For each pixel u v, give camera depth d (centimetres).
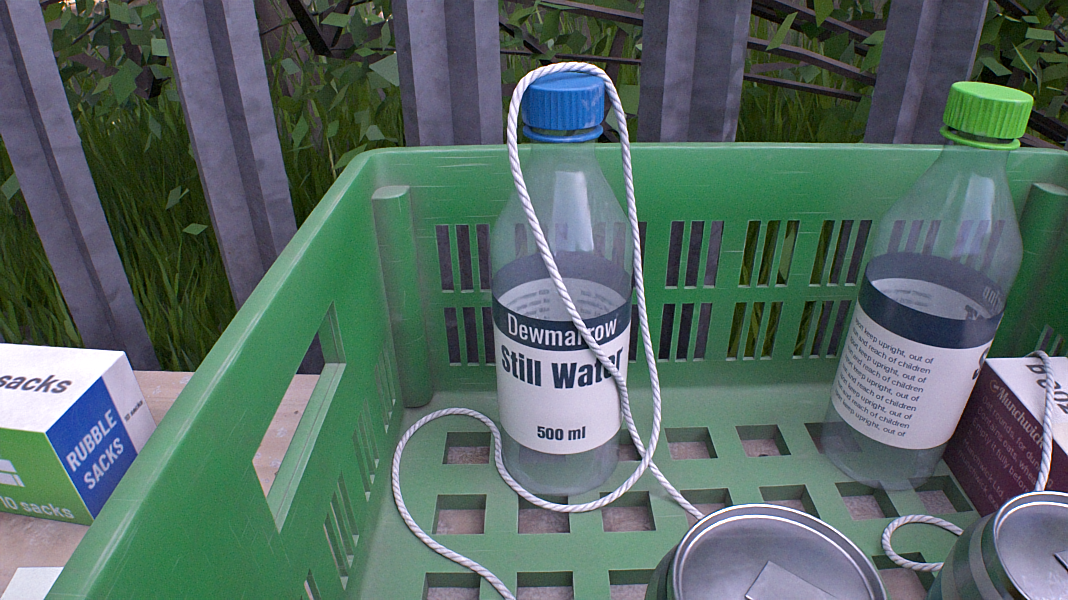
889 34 37.6
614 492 31.6
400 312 34.9
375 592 27.8
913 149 32.1
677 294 36.4
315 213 25.3
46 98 40.0
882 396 29.7
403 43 38.3
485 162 32.3
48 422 29.0
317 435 23.0
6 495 31.5
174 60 38.6
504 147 32.3
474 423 37.6
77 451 30.6
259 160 41.9
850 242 34.8
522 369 28.8
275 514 19.8
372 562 29.1
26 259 208.4
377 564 29.1
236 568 16.2
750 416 37.7
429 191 33.1
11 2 36.4
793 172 32.7
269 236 44.7
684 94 39.8
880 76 39.0
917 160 32.3
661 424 37.3
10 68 39.5
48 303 181.1
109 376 33.1
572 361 27.8
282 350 20.0
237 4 37.2
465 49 38.2
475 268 35.4
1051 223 32.4
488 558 29.4
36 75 39.0
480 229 44.2
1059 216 32.2
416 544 30.1
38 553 30.2
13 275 181.6
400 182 32.8
